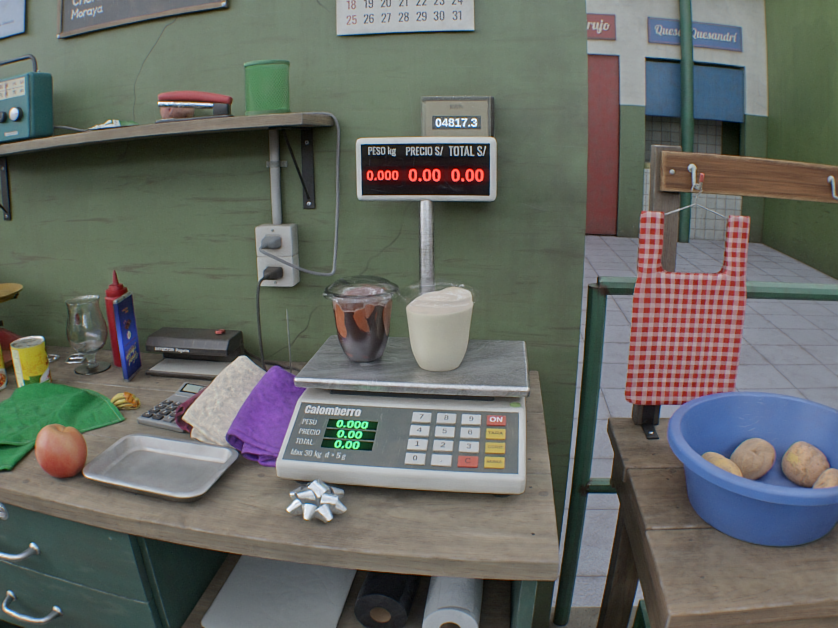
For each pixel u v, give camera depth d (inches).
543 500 31.05
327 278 49.84
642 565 34.54
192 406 37.22
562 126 44.29
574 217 45.86
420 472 31.01
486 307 48.59
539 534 28.17
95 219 51.61
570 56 42.88
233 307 51.69
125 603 31.80
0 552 30.76
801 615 24.86
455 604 32.66
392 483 31.26
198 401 37.45
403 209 47.58
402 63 44.77
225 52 46.31
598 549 77.30
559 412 49.91
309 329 51.18
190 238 50.70
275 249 48.11
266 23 45.30
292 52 45.64
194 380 47.67
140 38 46.88
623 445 42.80
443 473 30.85
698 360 41.23
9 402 41.77
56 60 48.36
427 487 31.04
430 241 41.15
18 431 37.28
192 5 45.23
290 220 49.07
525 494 31.70
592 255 278.23
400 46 44.46
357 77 45.49
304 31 45.09
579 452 52.80
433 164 39.52
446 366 36.18
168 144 48.90
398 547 27.56
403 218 47.76
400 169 39.89
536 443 37.25
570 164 44.92
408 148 39.49
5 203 52.48
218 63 46.61
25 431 36.73
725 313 40.22
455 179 39.55
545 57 43.17
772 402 38.15
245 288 51.09
